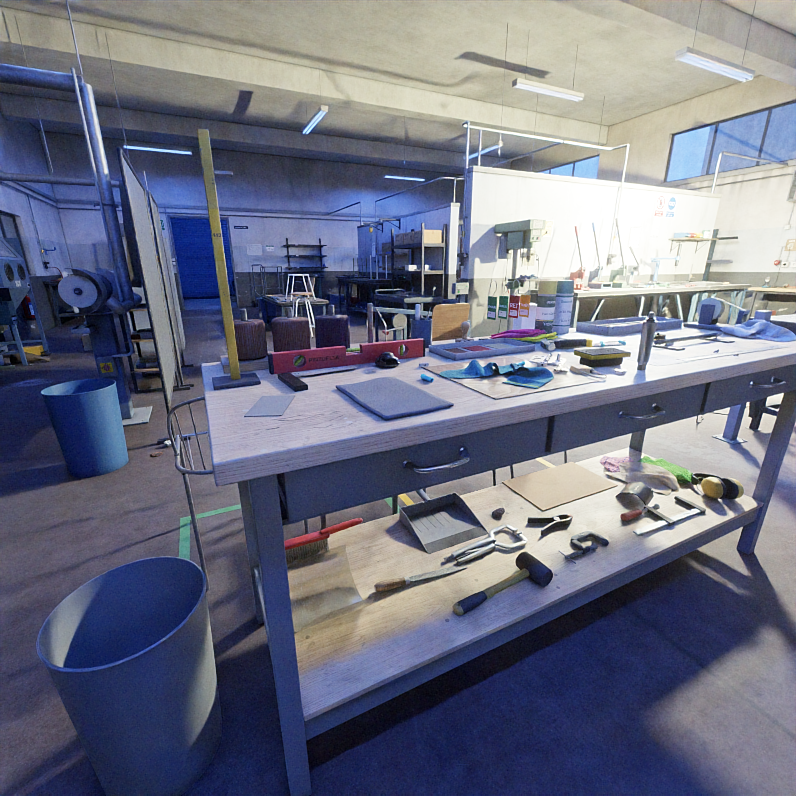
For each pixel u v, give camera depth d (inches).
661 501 62.97
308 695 34.85
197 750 36.45
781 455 60.13
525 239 161.68
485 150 338.77
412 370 41.20
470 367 39.99
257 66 237.75
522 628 43.96
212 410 30.09
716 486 62.09
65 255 381.96
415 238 271.05
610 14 175.31
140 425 121.00
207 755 37.87
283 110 317.87
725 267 295.55
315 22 203.60
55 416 85.97
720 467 93.61
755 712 42.47
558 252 193.13
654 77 266.18
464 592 45.71
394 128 361.27
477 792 36.19
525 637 51.22
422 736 40.52
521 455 35.56
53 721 42.10
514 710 42.83
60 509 79.12
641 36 218.18
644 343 39.64
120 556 66.11
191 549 67.63
